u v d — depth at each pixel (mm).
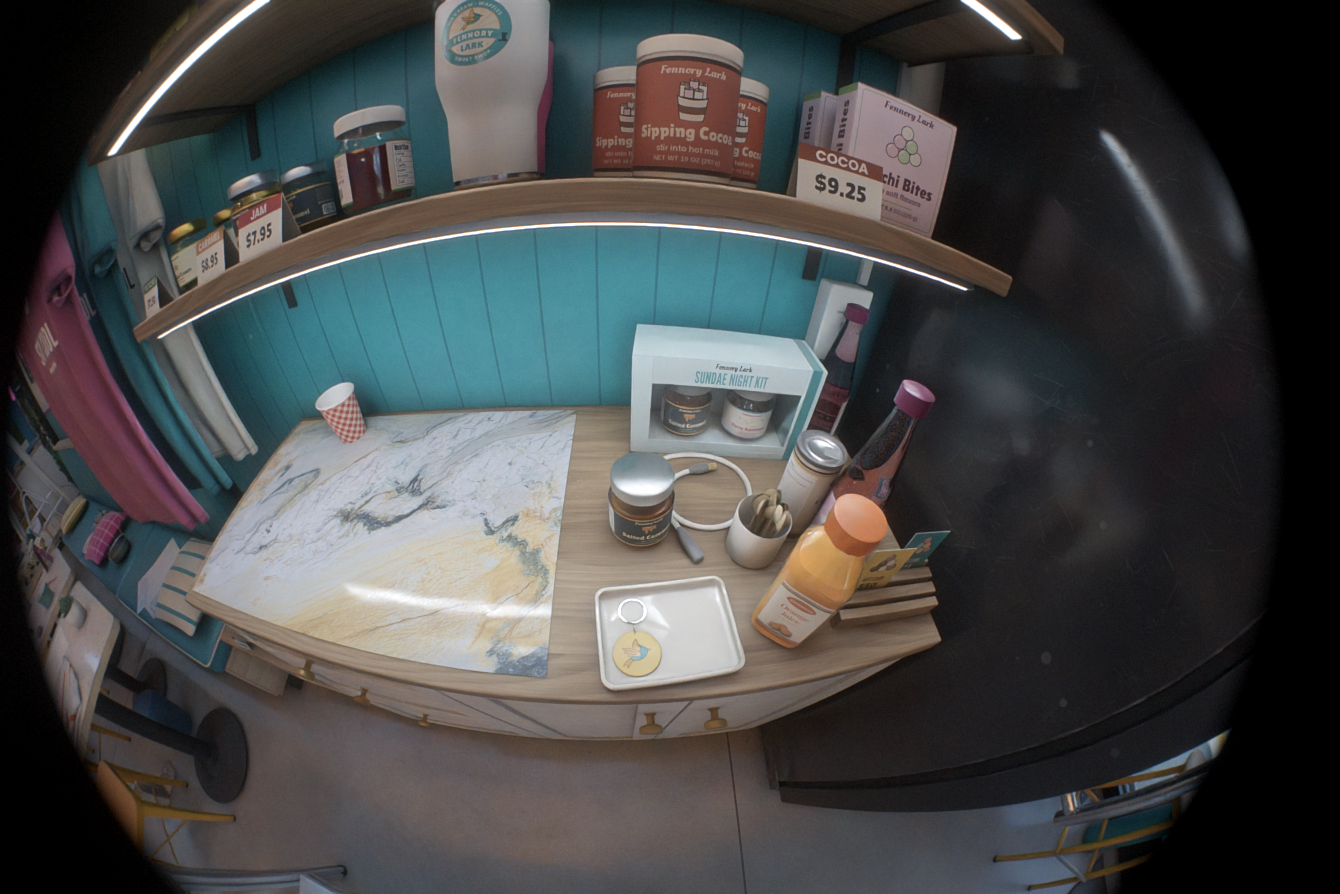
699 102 172
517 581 349
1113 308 125
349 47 156
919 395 236
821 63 239
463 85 142
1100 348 147
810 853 596
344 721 765
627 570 370
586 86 270
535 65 151
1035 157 149
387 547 359
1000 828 451
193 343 272
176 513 263
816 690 456
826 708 582
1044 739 149
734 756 857
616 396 571
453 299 436
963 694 279
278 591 285
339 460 456
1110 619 124
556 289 445
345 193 179
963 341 324
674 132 189
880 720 419
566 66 250
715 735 910
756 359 412
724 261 430
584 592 348
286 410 517
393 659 268
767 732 842
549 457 487
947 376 358
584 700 270
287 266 172
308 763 607
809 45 224
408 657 272
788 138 314
